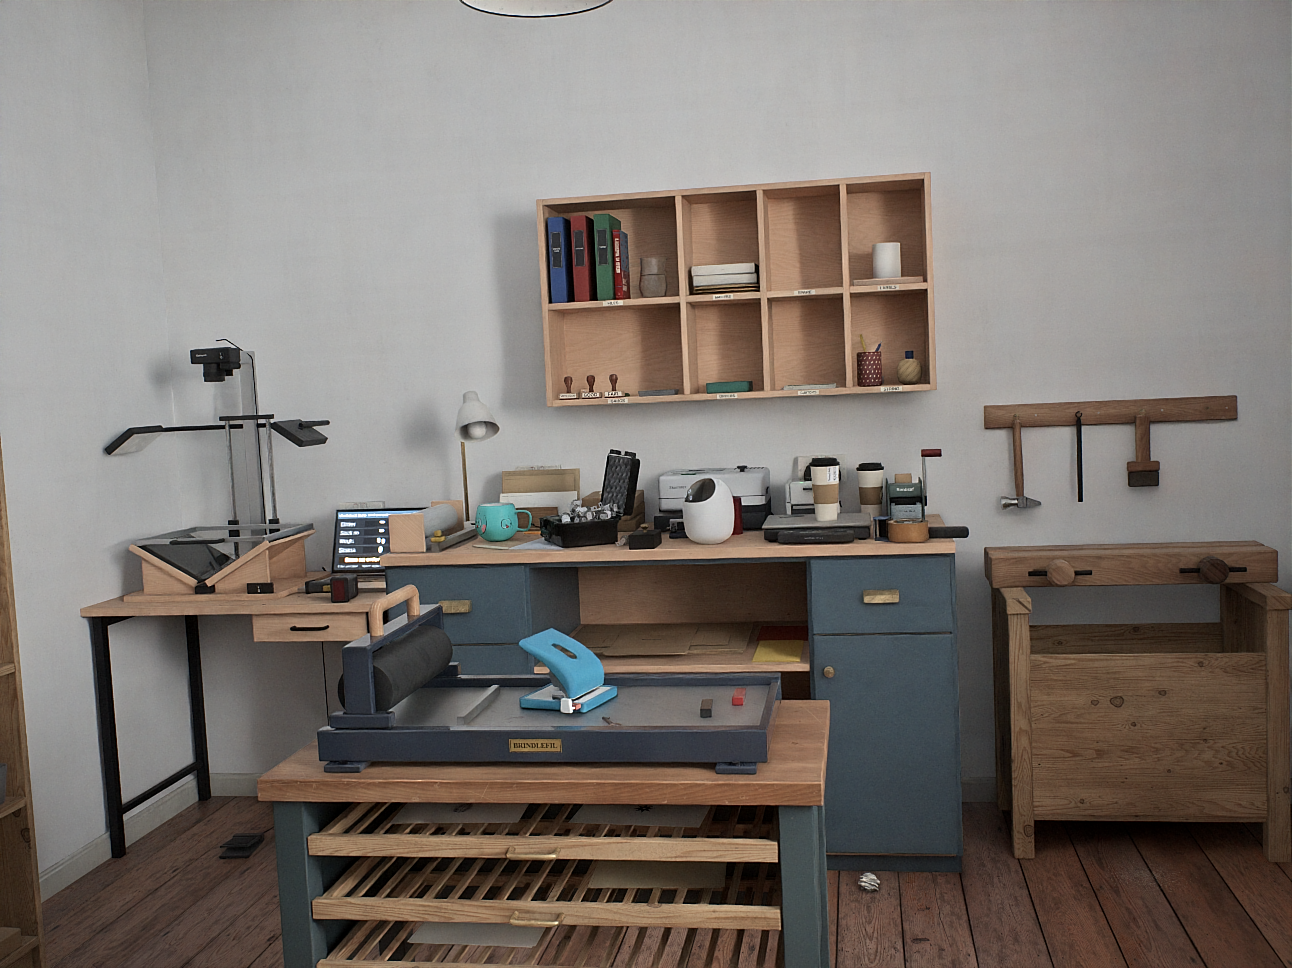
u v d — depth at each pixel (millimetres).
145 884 3575
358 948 2075
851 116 3828
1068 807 3446
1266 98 3642
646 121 3926
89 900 3478
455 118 4020
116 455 3921
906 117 3803
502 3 2929
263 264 4163
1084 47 3707
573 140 3967
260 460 4099
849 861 3436
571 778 1850
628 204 3851
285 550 3999
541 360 4043
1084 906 3148
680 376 3969
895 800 3343
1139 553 3509
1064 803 3447
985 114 3767
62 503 3648
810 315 3890
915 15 3774
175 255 4208
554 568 3755
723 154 3898
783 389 3871
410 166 4056
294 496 4215
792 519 3517
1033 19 3723
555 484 3958
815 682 3349
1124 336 3759
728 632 3773
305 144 4105
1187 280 3717
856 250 3852
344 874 2058
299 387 4179
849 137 3834
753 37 3853
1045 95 3736
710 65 3881
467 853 1891
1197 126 3677
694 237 3925
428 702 2153
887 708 3325
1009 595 3454
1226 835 3565
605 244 3762
